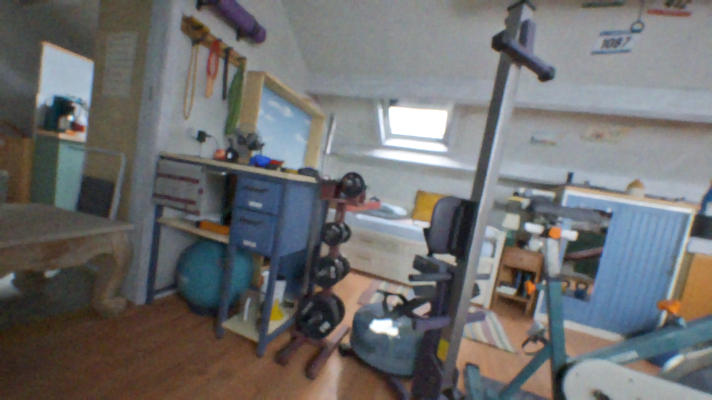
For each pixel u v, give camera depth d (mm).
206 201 1804
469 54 1992
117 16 1601
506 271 2711
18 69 2964
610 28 1584
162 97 1393
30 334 1112
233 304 1619
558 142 2387
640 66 1696
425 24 1912
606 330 2177
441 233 1017
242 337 1376
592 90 1928
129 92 1569
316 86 2606
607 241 2152
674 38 1520
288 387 1104
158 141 1419
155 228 1461
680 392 876
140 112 1441
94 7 2773
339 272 1292
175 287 1646
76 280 1618
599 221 993
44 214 1218
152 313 1435
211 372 1107
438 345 1132
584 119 2130
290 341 1417
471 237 976
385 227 2731
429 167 3305
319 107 2994
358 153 3278
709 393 900
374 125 2980
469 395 1230
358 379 1224
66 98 2514
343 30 2148
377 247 2728
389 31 2038
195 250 1459
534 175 2678
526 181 2961
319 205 1391
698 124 1871
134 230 1473
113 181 1639
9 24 2833
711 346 893
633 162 2314
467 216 991
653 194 2357
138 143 1451
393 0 1844
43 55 2518
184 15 1407
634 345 962
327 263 1315
